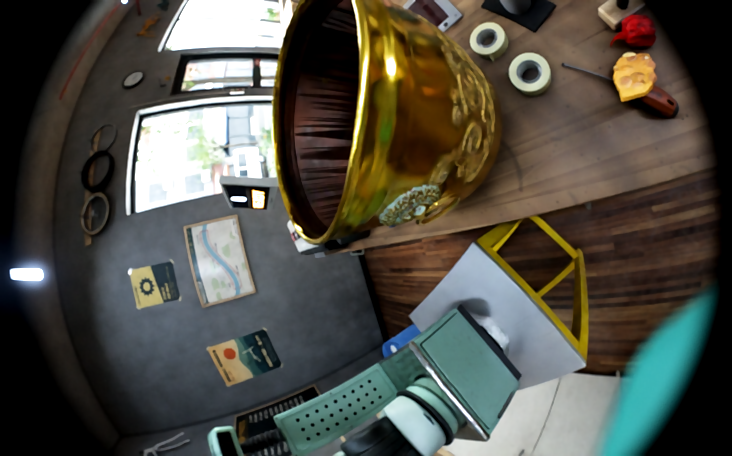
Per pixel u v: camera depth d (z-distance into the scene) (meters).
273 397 1.552
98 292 0.745
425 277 1.696
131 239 1.092
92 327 0.597
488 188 0.260
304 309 2.009
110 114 0.884
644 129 0.064
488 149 0.168
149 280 1.155
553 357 0.261
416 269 1.775
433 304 0.564
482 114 0.139
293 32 0.156
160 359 1.016
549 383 0.646
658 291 0.270
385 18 0.069
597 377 0.450
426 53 0.088
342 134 0.342
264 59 2.276
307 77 0.240
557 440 0.314
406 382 0.347
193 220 1.531
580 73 0.105
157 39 1.134
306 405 0.315
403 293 2.012
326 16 0.142
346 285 2.340
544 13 0.097
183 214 1.474
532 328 0.309
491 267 0.388
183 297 1.339
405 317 2.068
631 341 0.358
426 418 0.234
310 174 0.309
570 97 0.128
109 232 0.930
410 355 0.314
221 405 1.217
